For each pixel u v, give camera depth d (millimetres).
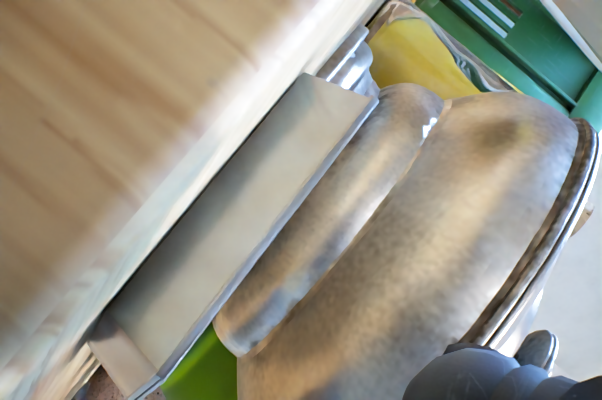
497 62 657
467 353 98
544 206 208
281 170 131
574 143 227
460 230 204
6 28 82
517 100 238
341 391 207
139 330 119
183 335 119
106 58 84
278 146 133
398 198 215
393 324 201
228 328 236
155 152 83
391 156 220
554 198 210
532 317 241
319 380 210
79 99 82
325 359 209
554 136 224
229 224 127
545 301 1639
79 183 80
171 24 87
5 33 82
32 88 81
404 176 219
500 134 220
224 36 88
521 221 205
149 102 84
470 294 200
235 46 88
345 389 206
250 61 89
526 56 673
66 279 78
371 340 203
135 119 83
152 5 87
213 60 87
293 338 218
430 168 217
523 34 678
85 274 79
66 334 89
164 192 84
